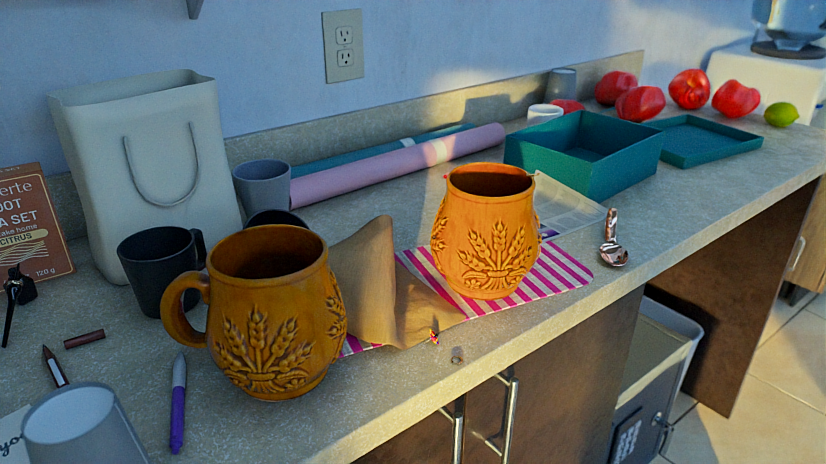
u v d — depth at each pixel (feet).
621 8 4.879
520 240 2.164
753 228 4.865
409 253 2.662
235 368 1.683
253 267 1.950
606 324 2.909
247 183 2.671
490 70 4.182
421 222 2.947
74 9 2.462
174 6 2.702
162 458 1.651
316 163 3.298
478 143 3.748
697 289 5.454
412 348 2.081
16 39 2.376
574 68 4.698
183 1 2.718
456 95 3.985
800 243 6.965
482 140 3.765
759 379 6.133
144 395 1.869
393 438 2.110
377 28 3.445
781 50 5.516
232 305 1.643
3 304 2.303
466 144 3.682
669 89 4.749
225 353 1.681
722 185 3.382
